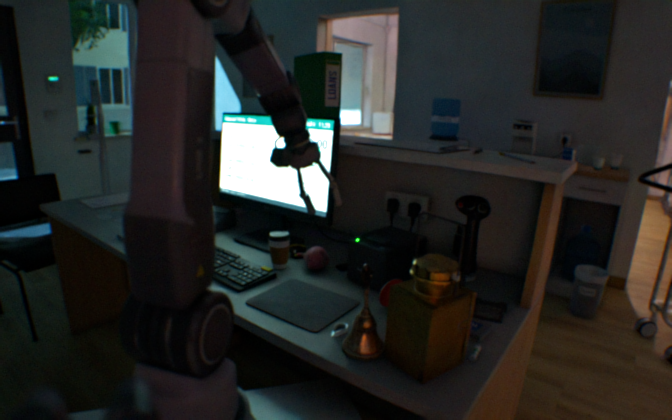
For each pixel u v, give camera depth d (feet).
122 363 6.109
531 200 3.813
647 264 10.949
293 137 2.139
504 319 3.181
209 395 1.341
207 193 1.327
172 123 1.167
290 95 2.031
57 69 12.446
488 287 3.765
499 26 9.866
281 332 2.936
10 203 6.951
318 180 4.177
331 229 5.364
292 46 14.068
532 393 5.749
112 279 7.217
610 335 7.287
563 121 9.440
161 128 1.177
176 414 1.303
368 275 2.606
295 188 4.377
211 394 1.348
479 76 10.467
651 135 8.350
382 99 28.793
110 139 14.418
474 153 3.943
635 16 8.073
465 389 2.356
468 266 3.846
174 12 1.122
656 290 6.694
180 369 1.291
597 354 6.689
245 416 1.527
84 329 6.912
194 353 1.252
